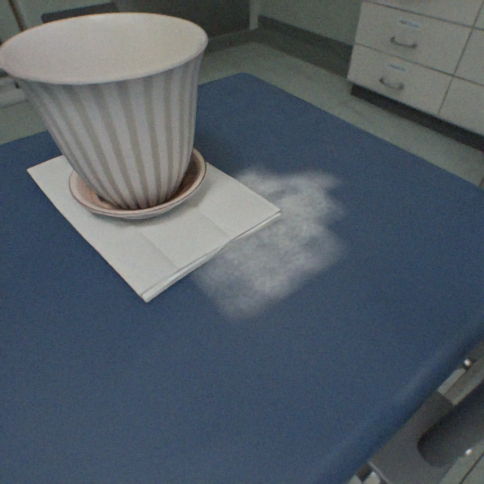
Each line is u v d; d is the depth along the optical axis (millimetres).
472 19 1559
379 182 503
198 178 438
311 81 2423
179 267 381
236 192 464
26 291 376
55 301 367
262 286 379
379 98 2135
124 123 320
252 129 606
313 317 353
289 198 479
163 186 404
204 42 338
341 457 271
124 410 293
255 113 646
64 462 267
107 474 262
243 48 2868
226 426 284
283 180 507
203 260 394
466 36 1603
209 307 362
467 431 267
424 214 457
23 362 322
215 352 328
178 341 336
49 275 391
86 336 340
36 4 2200
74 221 429
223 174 490
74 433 281
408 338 337
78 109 305
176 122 353
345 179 508
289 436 279
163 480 259
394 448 335
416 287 378
